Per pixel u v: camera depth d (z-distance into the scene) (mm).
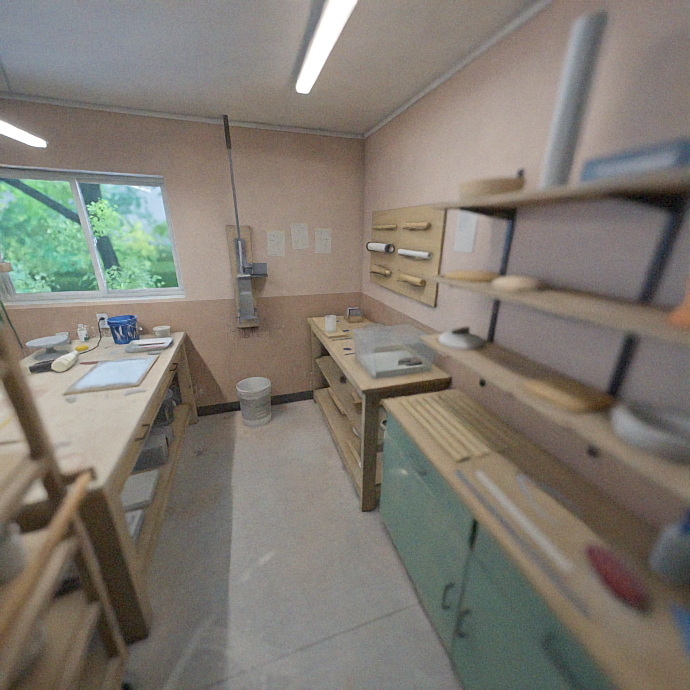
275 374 3124
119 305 2520
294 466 2389
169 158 2311
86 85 1836
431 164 1817
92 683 1126
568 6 1050
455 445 1278
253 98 1949
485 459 1221
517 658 917
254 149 2450
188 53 1473
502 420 1473
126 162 2247
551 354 1212
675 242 847
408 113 1997
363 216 2865
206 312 2734
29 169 2207
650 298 903
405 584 1609
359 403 2257
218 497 2114
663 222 866
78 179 2319
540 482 1115
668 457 733
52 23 1297
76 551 1019
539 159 1185
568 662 758
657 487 940
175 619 1468
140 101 2037
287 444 2632
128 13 1219
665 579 819
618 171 762
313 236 2797
